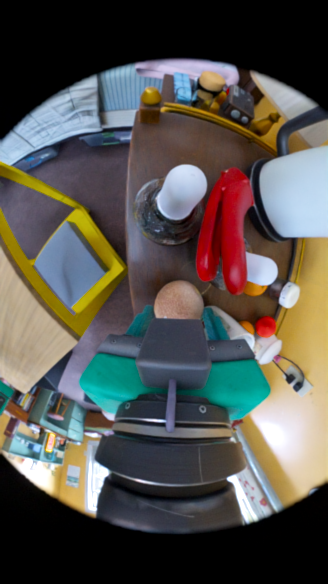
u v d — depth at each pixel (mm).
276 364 335
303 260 253
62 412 1093
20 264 102
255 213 159
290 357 298
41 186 184
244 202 103
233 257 81
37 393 788
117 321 1022
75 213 507
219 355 71
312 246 215
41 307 123
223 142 109
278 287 234
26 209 408
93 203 616
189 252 181
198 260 99
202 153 117
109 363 59
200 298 155
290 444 165
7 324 103
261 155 125
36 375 162
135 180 120
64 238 475
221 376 55
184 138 100
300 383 225
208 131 97
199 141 106
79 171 465
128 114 206
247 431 415
